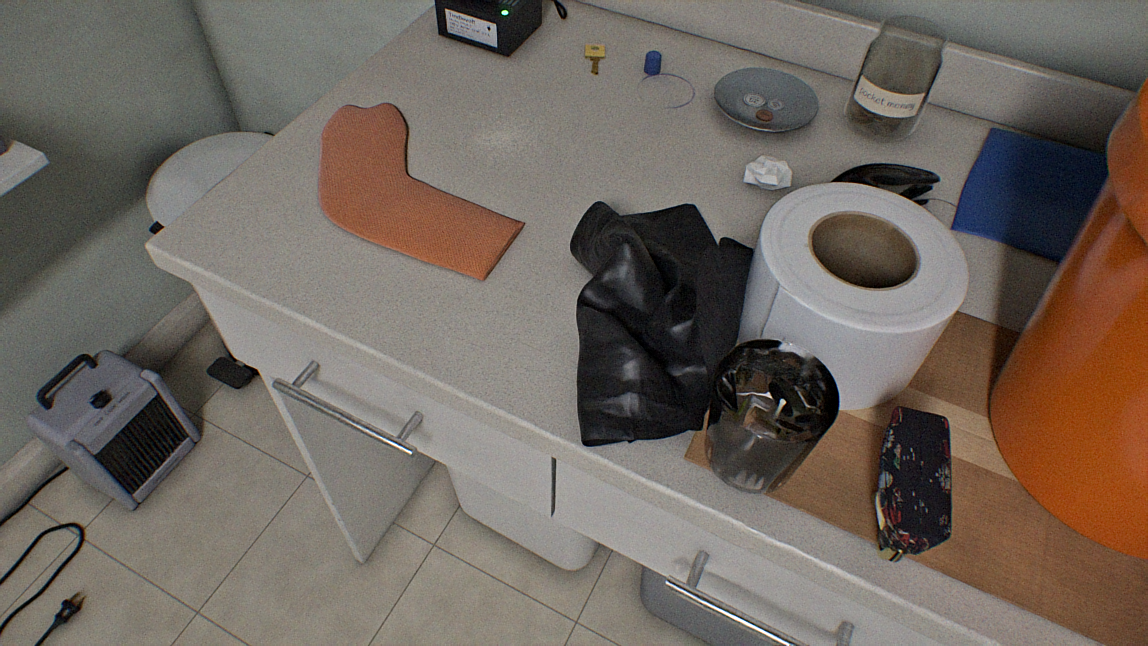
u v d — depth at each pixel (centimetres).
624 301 62.2
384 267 70.8
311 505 151.3
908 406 61.7
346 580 142.1
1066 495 53.2
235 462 156.8
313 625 137.0
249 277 69.7
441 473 156.1
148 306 162.7
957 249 58.1
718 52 93.7
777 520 55.9
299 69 143.4
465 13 90.3
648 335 61.3
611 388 58.5
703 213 75.9
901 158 81.7
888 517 48.2
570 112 85.7
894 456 50.2
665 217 75.1
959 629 51.4
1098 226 45.6
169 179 141.0
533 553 145.9
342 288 69.1
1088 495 51.5
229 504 151.1
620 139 82.9
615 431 56.9
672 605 130.0
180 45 145.6
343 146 80.0
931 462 49.9
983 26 82.7
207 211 75.0
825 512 55.9
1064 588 52.7
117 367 142.2
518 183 78.2
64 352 148.0
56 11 122.4
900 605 52.6
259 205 75.6
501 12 89.3
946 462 50.0
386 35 126.4
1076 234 50.0
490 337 65.9
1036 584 52.8
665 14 95.7
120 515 149.3
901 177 73.2
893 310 54.2
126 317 158.5
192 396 166.5
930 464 49.8
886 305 54.5
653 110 86.2
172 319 169.4
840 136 83.9
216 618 137.4
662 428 57.2
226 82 157.6
